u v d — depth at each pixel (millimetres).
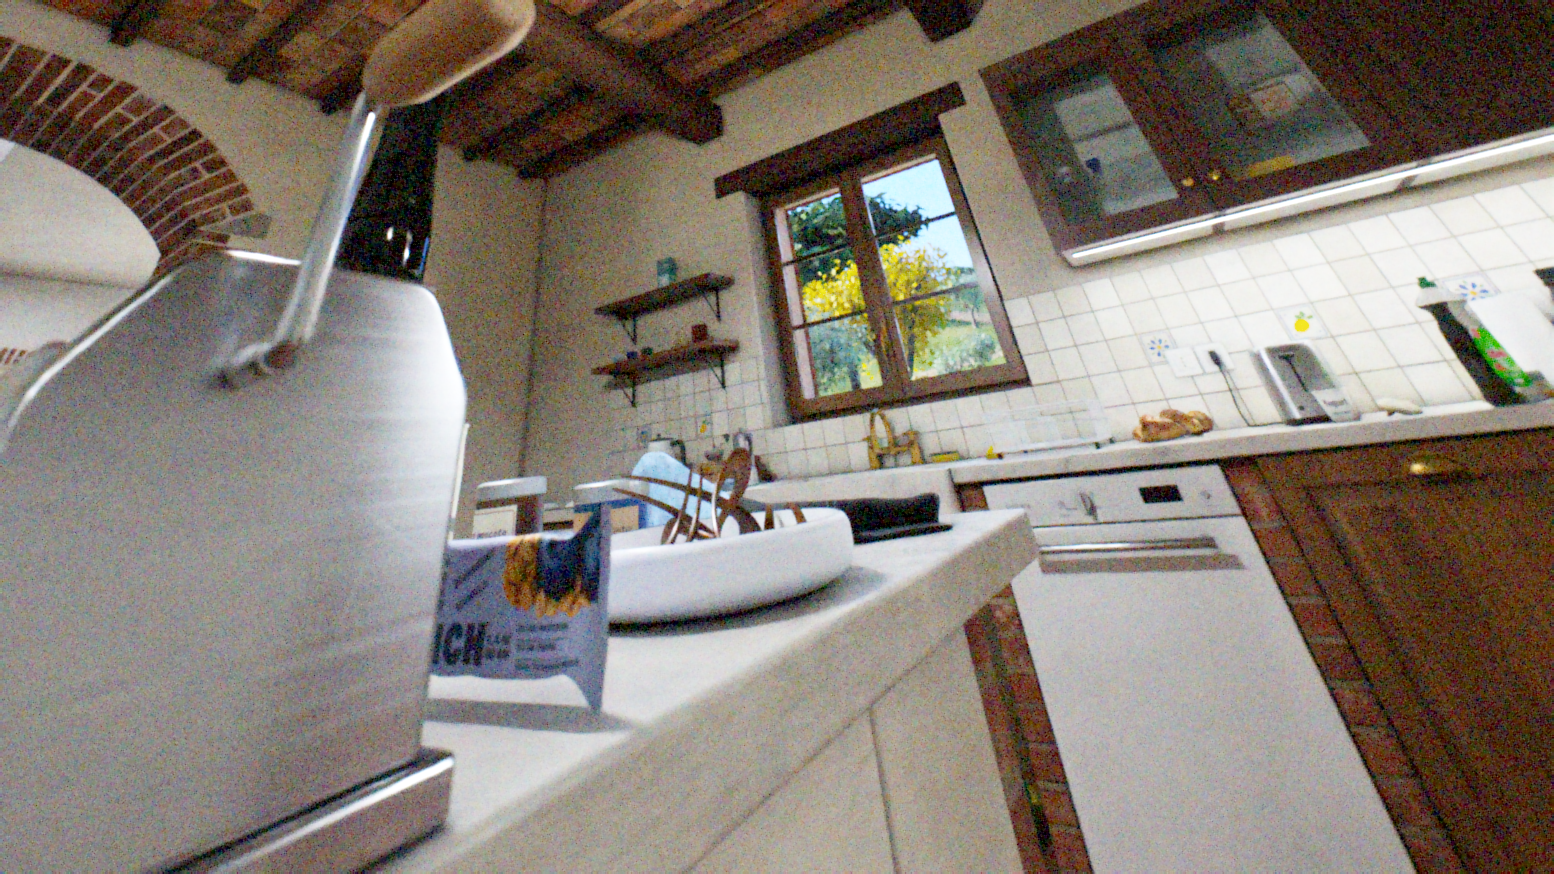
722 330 3075
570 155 4135
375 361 181
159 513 133
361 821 138
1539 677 1080
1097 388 2076
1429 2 1749
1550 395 1278
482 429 3380
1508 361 1277
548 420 3512
